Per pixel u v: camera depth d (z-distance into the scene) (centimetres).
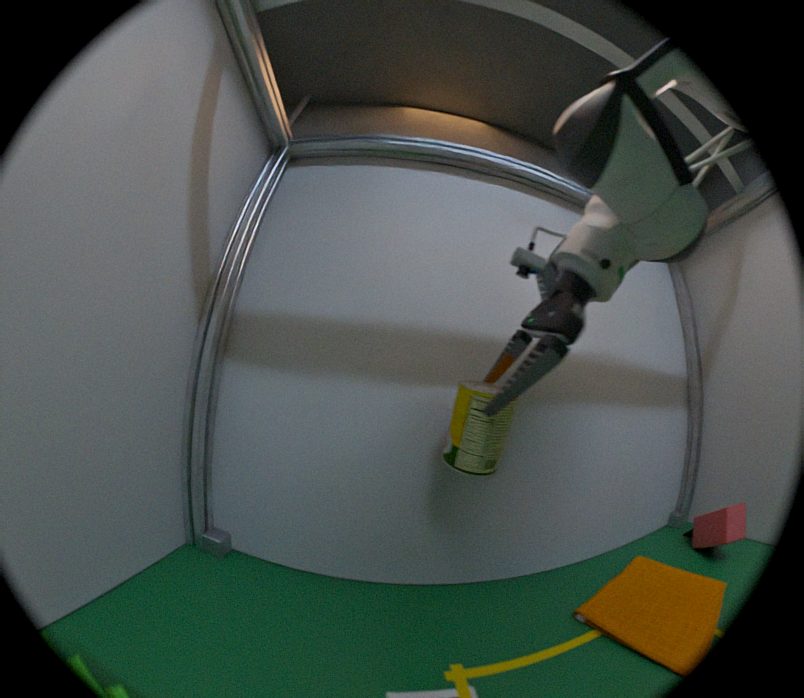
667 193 8.2
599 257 18.1
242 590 22.6
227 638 13.5
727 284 20.7
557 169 89.1
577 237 19.9
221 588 21.3
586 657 9.2
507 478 33.6
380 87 81.0
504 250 39.5
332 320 37.3
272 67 62.4
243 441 34.5
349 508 33.1
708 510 19.8
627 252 16.9
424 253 39.2
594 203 18.6
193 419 31.9
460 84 72.5
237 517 32.5
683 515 26.3
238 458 34.1
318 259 39.0
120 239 15.5
